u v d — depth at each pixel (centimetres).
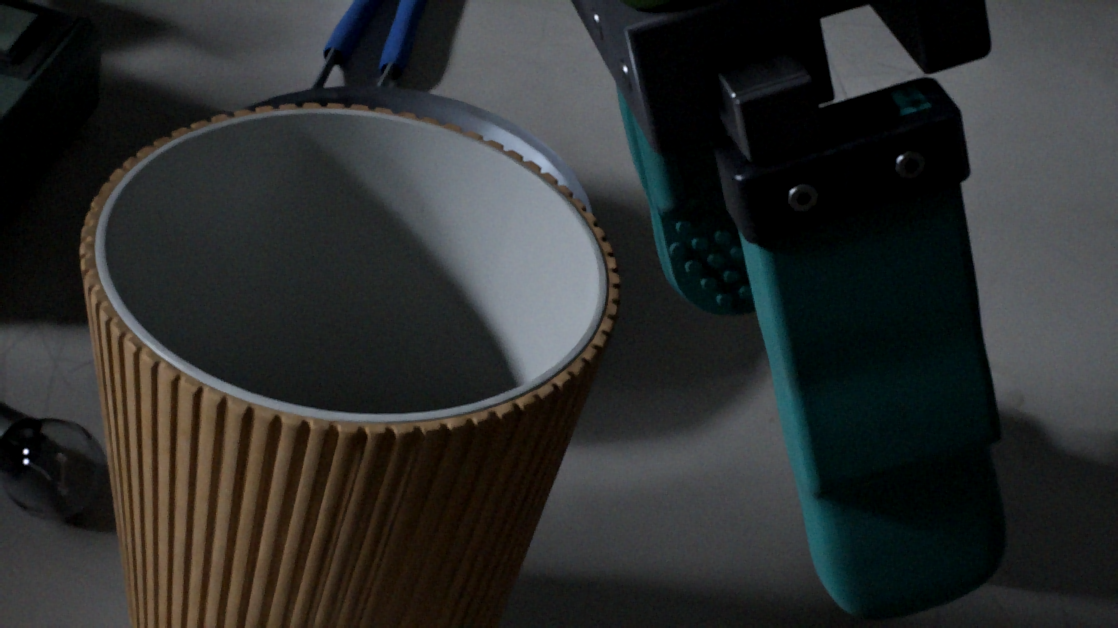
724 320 69.3
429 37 78.1
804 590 61.6
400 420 47.1
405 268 56.2
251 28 77.1
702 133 35.3
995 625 61.6
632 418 65.6
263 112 54.1
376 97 70.4
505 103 75.9
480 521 49.9
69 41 69.1
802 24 34.8
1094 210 75.9
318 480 47.8
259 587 50.1
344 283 56.5
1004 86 80.6
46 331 65.0
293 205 55.3
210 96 74.1
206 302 55.4
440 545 49.7
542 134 74.9
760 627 60.4
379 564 49.6
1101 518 65.2
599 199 72.8
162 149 52.5
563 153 74.3
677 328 68.7
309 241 55.9
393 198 55.4
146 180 52.2
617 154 74.7
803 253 35.4
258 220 55.1
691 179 45.9
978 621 61.6
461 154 54.5
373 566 49.7
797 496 64.2
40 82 67.6
